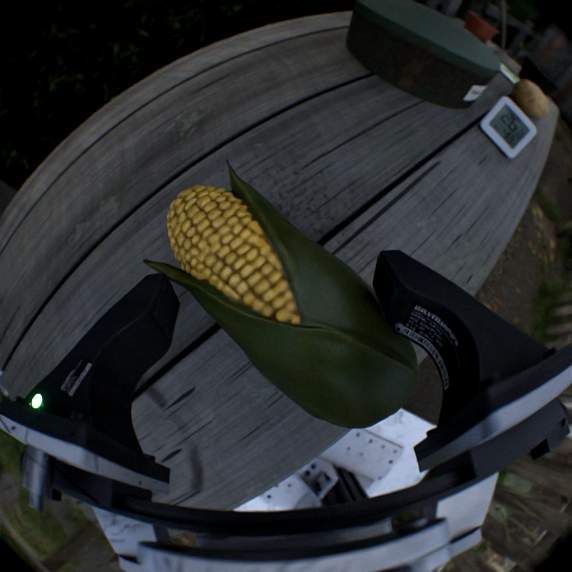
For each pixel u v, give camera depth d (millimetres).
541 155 236
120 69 408
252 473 161
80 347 67
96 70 362
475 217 203
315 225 194
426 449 61
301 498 448
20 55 140
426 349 86
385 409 95
